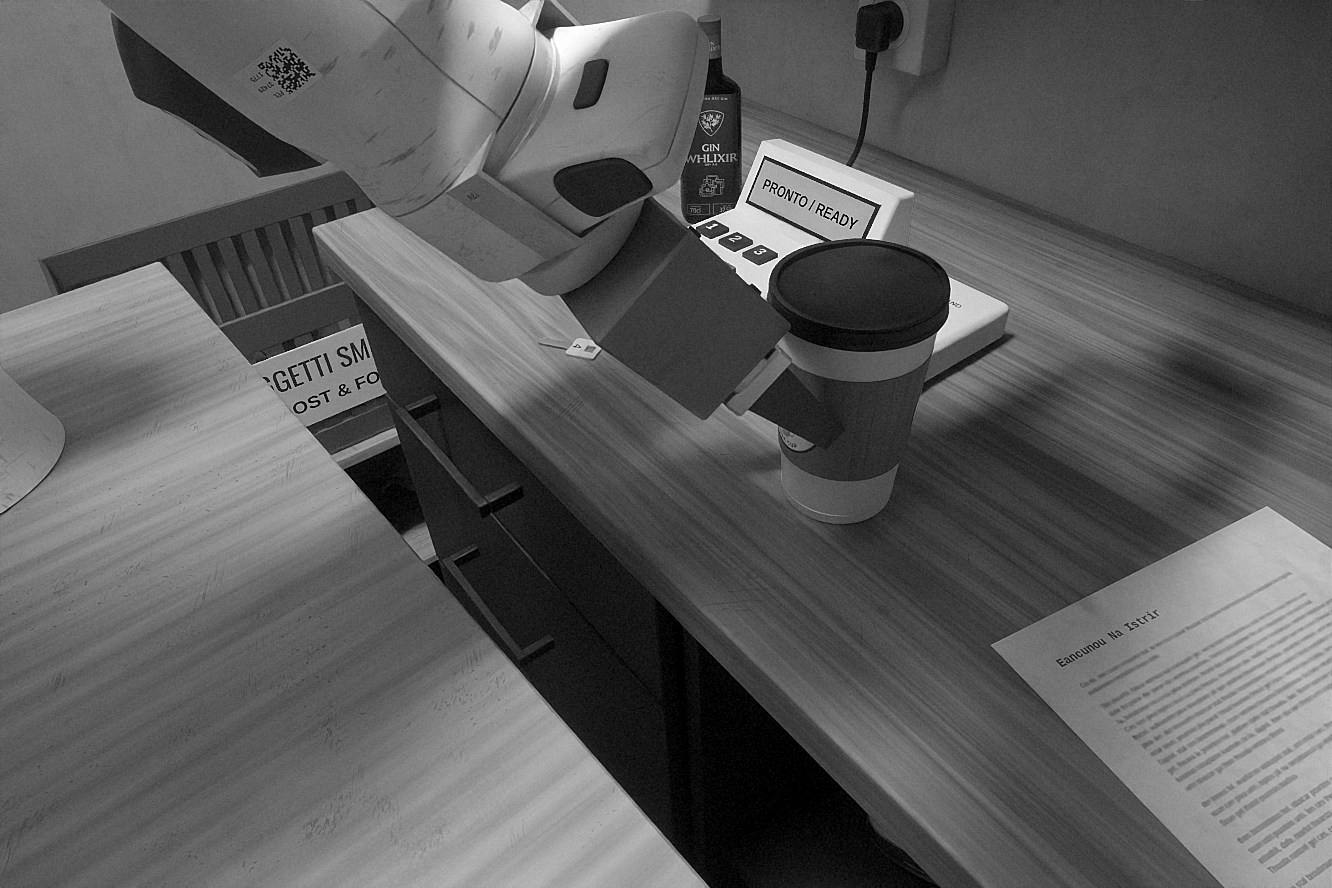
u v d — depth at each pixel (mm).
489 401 626
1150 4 672
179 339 654
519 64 291
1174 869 359
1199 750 398
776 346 377
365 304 856
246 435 561
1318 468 536
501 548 832
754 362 368
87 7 1254
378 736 391
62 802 373
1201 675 428
